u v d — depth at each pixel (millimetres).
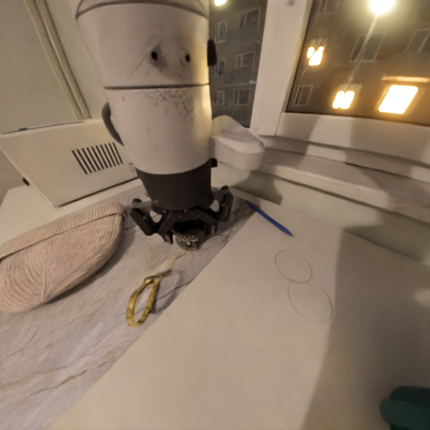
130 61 51
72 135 306
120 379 118
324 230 279
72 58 810
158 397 110
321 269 210
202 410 104
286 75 287
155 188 108
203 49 62
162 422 97
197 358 133
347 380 114
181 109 70
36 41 729
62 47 837
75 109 1060
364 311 161
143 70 54
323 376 118
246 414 102
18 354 121
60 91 943
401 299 168
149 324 155
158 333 149
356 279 195
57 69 875
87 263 185
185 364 129
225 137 98
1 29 602
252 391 113
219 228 285
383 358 123
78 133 313
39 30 690
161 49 51
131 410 102
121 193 405
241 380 120
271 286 191
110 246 216
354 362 124
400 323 146
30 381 106
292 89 317
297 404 105
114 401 105
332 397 106
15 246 201
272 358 132
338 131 280
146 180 105
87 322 153
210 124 95
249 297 180
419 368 112
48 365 118
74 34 632
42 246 200
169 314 165
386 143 239
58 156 302
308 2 210
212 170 480
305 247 245
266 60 309
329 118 279
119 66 53
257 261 224
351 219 273
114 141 381
